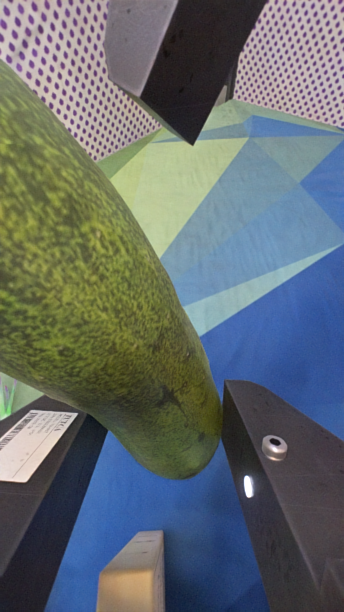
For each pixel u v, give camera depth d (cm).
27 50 36.5
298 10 55.5
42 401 8.8
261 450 6.9
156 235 41.3
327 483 5.9
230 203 46.1
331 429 25.5
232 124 64.4
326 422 25.8
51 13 36.5
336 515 5.2
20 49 35.8
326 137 60.6
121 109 52.5
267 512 6.0
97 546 20.6
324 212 44.8
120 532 21.1
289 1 55.5
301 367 29.0
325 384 28.0
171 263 37.9
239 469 8.3
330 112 63.1
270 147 57.8
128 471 23.4
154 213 44.4
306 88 62.9
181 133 6.9
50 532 5.7
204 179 50.4
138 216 43.9
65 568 19.9
